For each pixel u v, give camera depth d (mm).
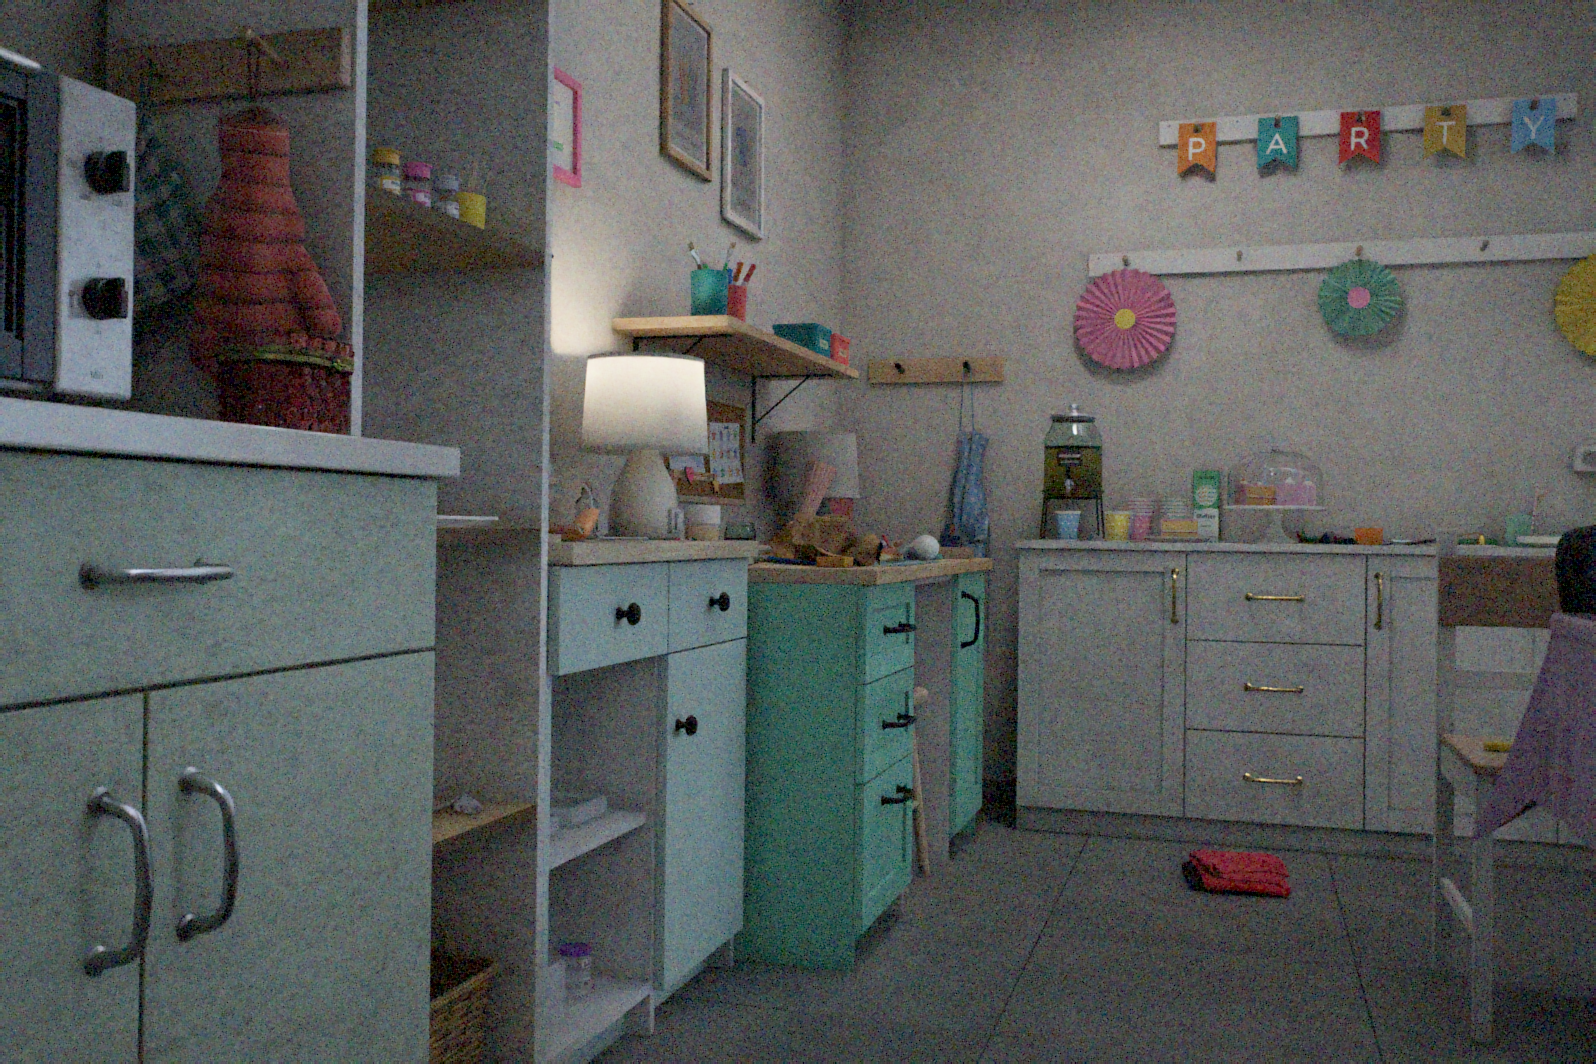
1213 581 3762
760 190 3683
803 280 4111
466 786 1893
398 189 1634
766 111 3775
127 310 1070
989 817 4100
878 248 4457
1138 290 4172
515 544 1875
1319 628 3683
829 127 4353
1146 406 4210
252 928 1158
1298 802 3694
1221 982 2619
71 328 1050
